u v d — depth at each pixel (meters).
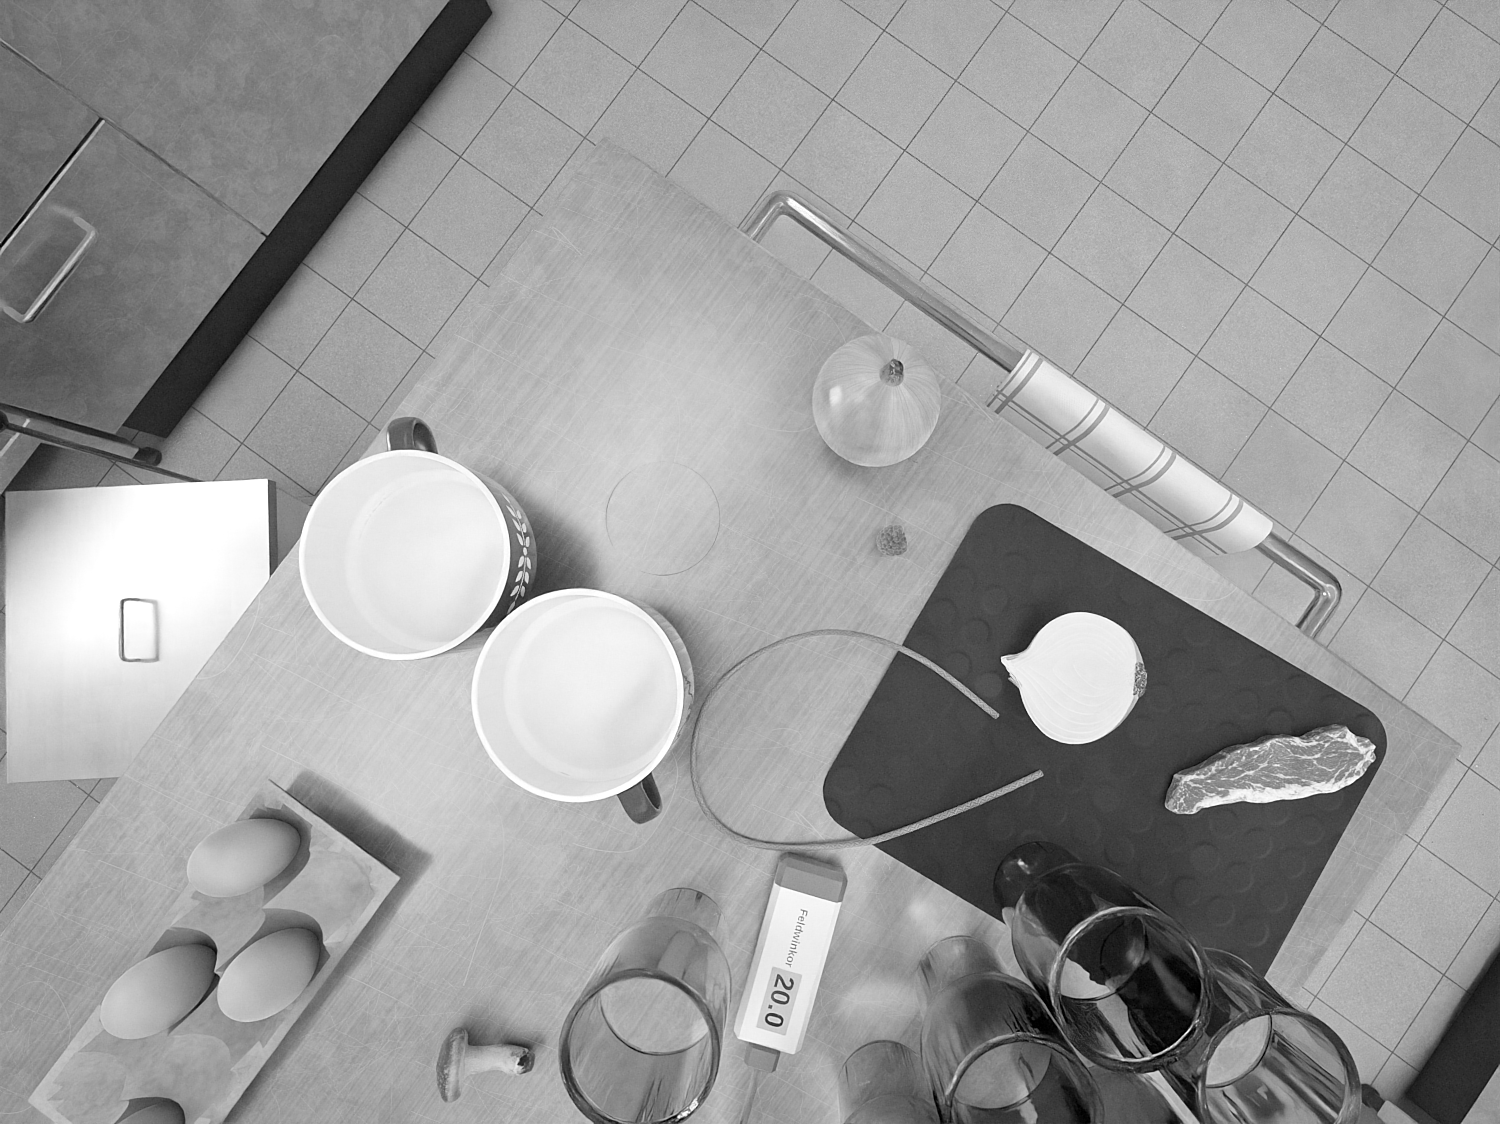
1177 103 1.365
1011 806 0.414
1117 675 0.368
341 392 1.334
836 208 1.353
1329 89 1.367
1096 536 0.424
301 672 0.419
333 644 0.419
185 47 0.952
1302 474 1.337
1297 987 0.414
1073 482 0.425
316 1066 0.410
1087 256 1.352
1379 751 0.416
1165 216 1.356
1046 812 0.414
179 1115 0.387
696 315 0.429
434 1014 0.411
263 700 0.418
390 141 1.346
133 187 0.999
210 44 0.974
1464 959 1.301
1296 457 1.338
